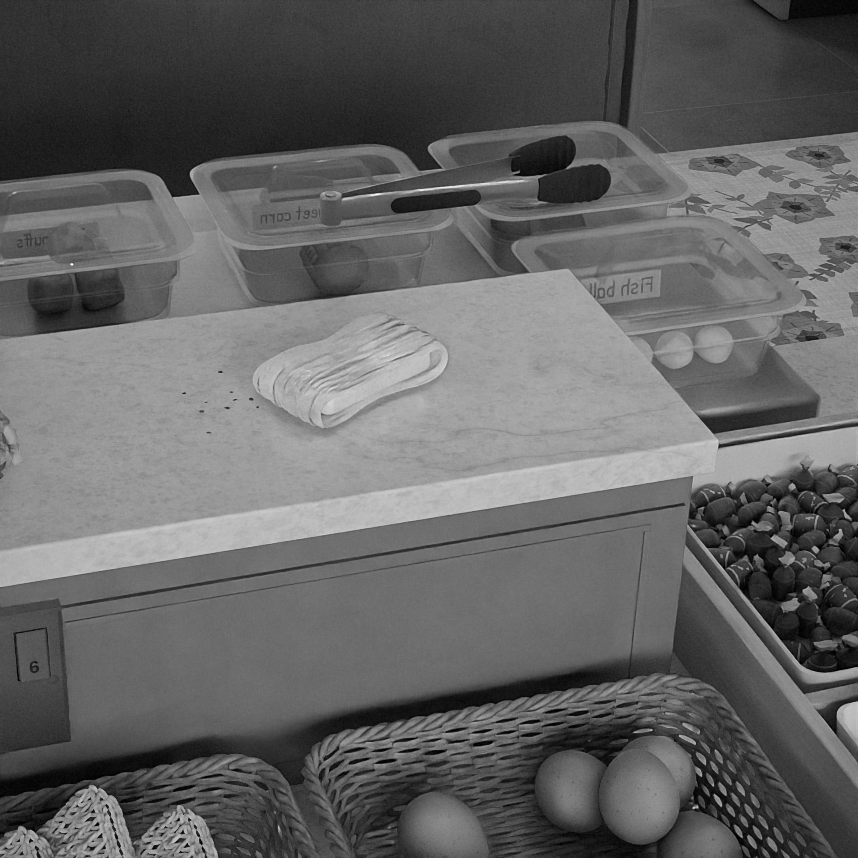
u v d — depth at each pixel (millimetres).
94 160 2876
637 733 1169
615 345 1208
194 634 1080
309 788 1077
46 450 1085
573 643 1173
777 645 1183
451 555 1110
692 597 1241
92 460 1078
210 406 1131
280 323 1217
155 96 2860
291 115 2941
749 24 4716
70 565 1020
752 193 1890
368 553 1091
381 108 2985
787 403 1438
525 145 1572
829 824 1111
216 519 1036
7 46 2754
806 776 1129
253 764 1091
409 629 1127
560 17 3008
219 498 1051
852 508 1352
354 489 1063
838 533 1318
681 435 1121
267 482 1065
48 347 1182
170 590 1061
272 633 1097
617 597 1166
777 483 1373
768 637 1194
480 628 1144
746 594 1287
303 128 2958
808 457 1379
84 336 1195
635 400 1153
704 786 1173
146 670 1082
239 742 1128
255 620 1089
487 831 1127
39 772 1092
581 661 1182
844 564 1293
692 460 1120
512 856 1112
